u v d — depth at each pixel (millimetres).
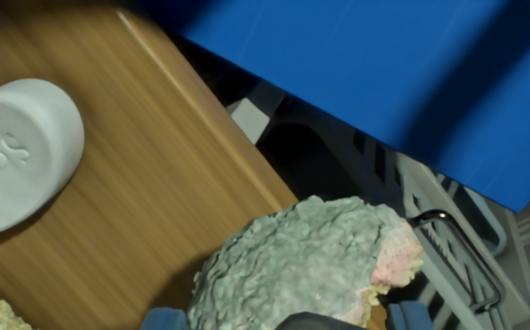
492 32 293
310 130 634
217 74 444
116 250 309
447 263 555
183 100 265
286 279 165
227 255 185
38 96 248
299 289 160
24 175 268
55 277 325
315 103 328
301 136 639
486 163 321
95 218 303
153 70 262
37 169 264
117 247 308
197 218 290
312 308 156
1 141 262
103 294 323
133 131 277
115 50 262
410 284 707
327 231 172
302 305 157
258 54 323
